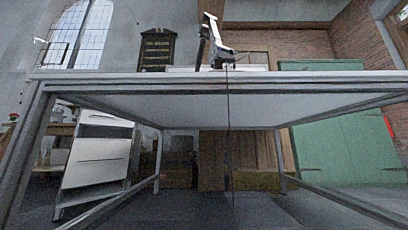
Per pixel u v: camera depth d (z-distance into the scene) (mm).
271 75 381
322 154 1563
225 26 2672
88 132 1273
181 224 798
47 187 1498
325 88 379
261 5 2378
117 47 2661
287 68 1892
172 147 1649
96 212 574
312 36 2745
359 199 1154
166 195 1255
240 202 1100
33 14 2907
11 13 2915
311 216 884
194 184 1600
